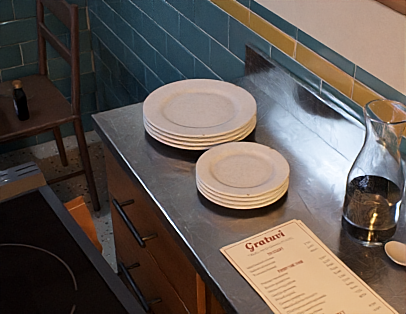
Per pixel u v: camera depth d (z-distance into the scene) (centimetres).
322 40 136.4
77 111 238.4
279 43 151.9
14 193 125.1
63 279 106.8
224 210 123.4
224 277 109.0
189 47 198.3
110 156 155.1
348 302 103.8
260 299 104.9
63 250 112.5
